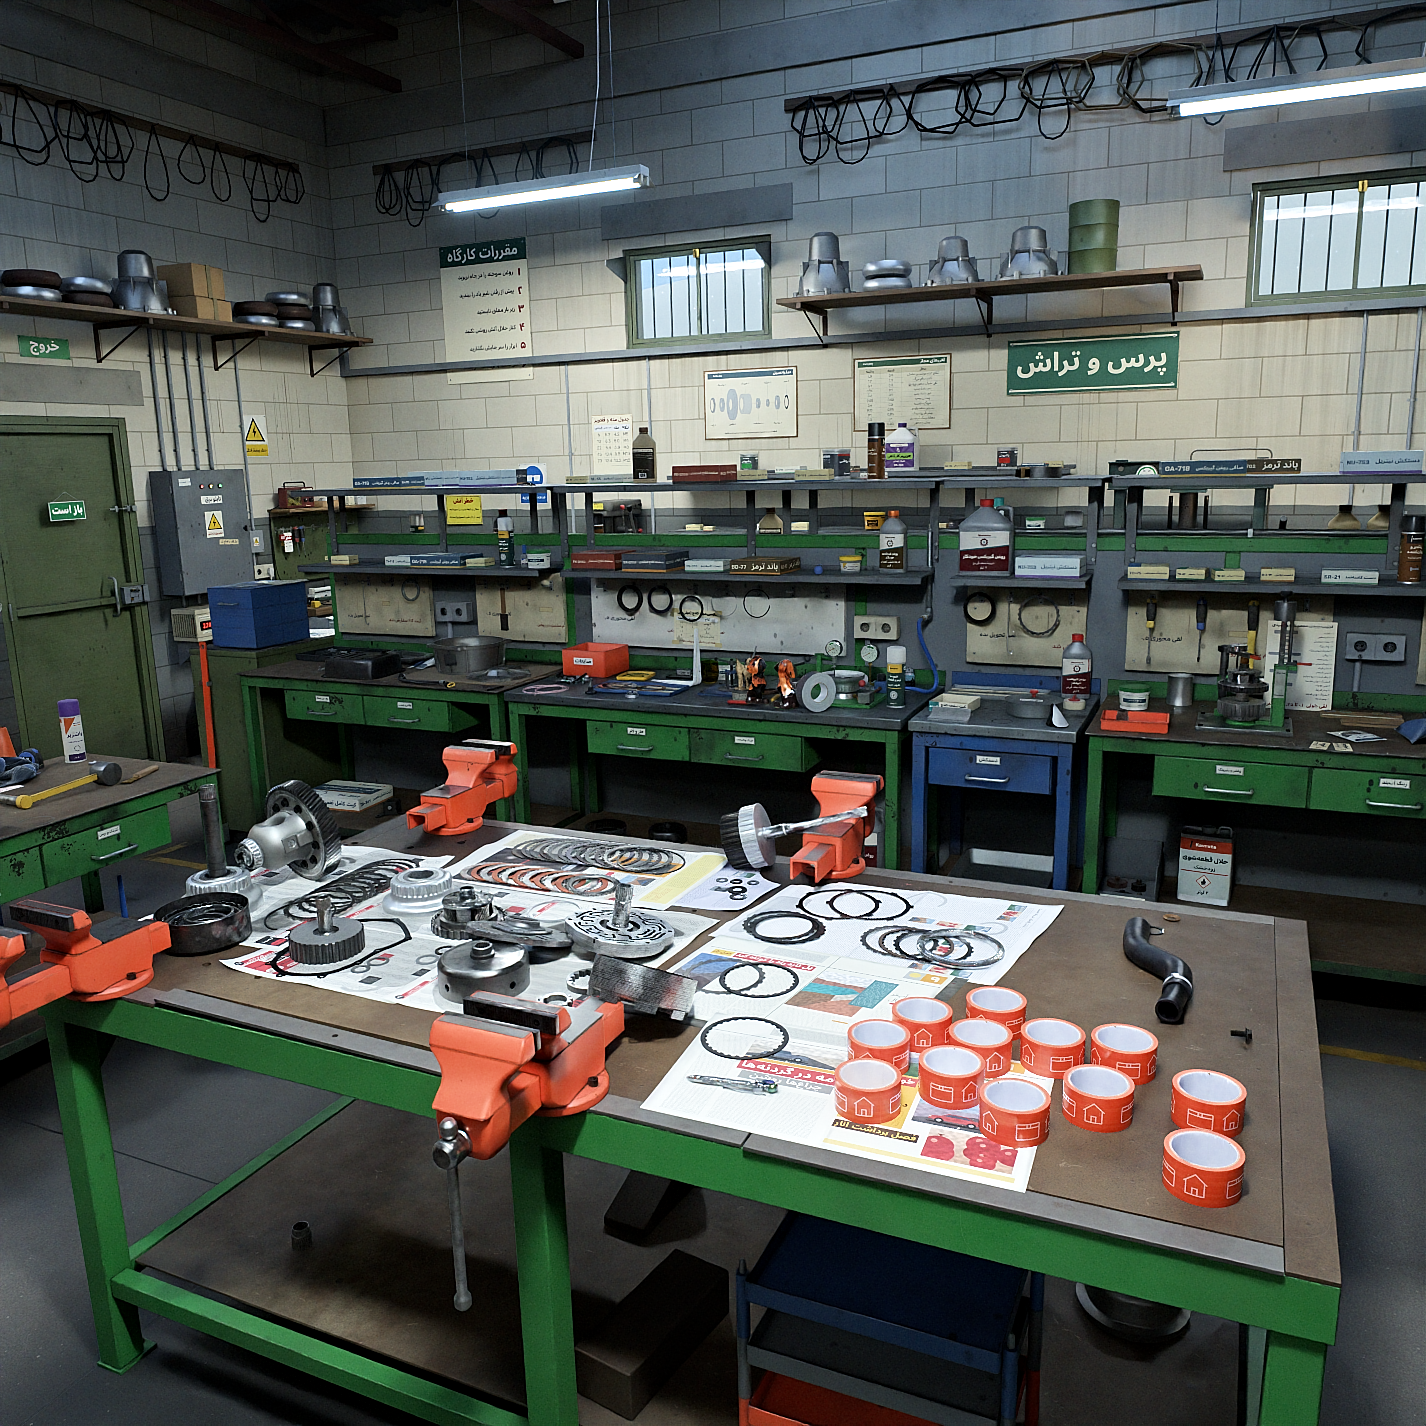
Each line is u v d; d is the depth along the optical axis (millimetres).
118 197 6649
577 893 2492
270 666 5331
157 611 7084
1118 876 4186
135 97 6701
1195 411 6166
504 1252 2327
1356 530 3849
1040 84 6157
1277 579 3801
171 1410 2224
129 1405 2237
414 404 8207
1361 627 3878
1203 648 4063
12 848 3199
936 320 6623
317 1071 1889
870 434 4327
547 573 5111
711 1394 1958
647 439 4898
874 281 6349
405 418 8262
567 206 7422
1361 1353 2289
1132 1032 1760
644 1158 1646
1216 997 1958
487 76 7470
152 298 6435
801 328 6955
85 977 2018
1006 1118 1544
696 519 7487
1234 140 5836
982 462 6676
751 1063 1784
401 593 5464
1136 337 6205
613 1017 1798
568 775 5321
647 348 7336
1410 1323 2363
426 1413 1970
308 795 2553
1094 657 4256
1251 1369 1985
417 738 5644
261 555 7805
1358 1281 2488
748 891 2494
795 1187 1550
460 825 2938
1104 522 6467
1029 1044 1731
